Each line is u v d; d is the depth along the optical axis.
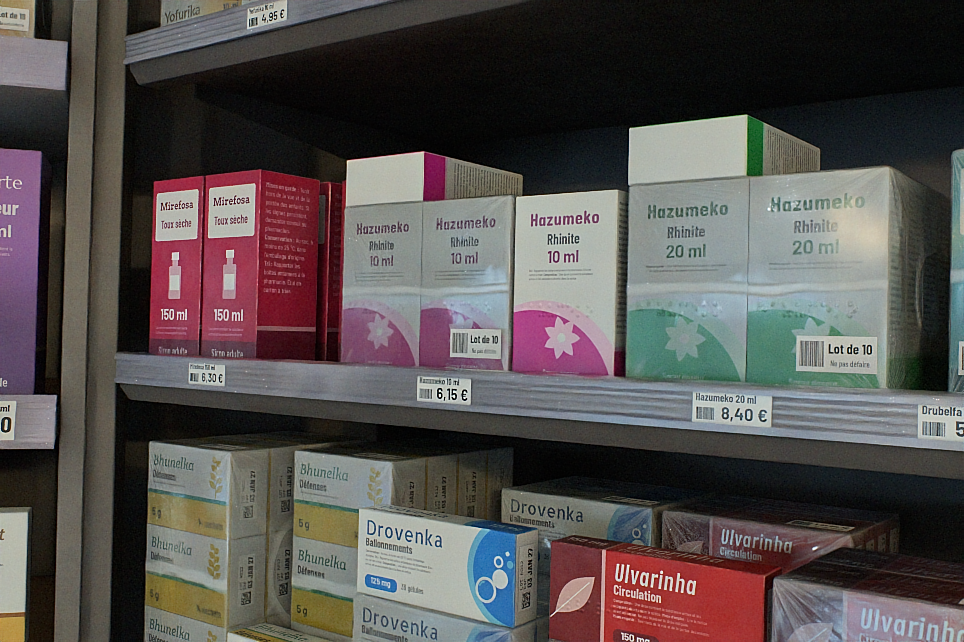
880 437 0.428
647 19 0.614
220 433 1.179
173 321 0.743
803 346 0.466
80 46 0.769
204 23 0.733
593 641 0.529
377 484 0.679
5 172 0.749
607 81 0.766
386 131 0.974
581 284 0.538
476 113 0.888
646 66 0.721
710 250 0.496
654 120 0.900
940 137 0.762
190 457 0.731
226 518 0.705
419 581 0.602
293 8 0.652
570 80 0.765
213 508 0.714
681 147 0.508
